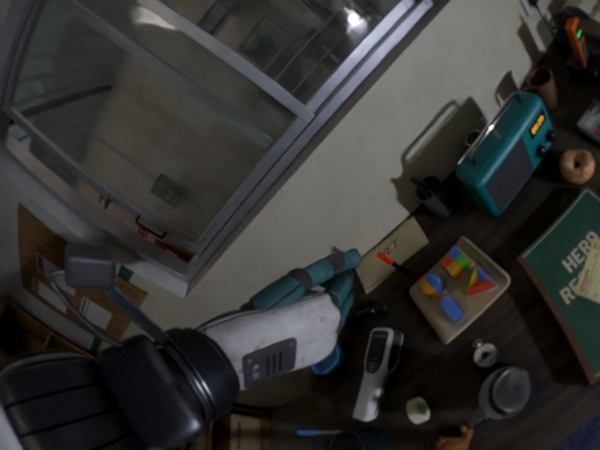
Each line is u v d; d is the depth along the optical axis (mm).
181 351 113
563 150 388
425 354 437
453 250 506
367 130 602
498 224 471
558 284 277
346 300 216
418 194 630
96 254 96
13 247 660
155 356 102
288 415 1352
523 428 177
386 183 673
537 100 365
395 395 418
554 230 332
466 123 614
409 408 337
